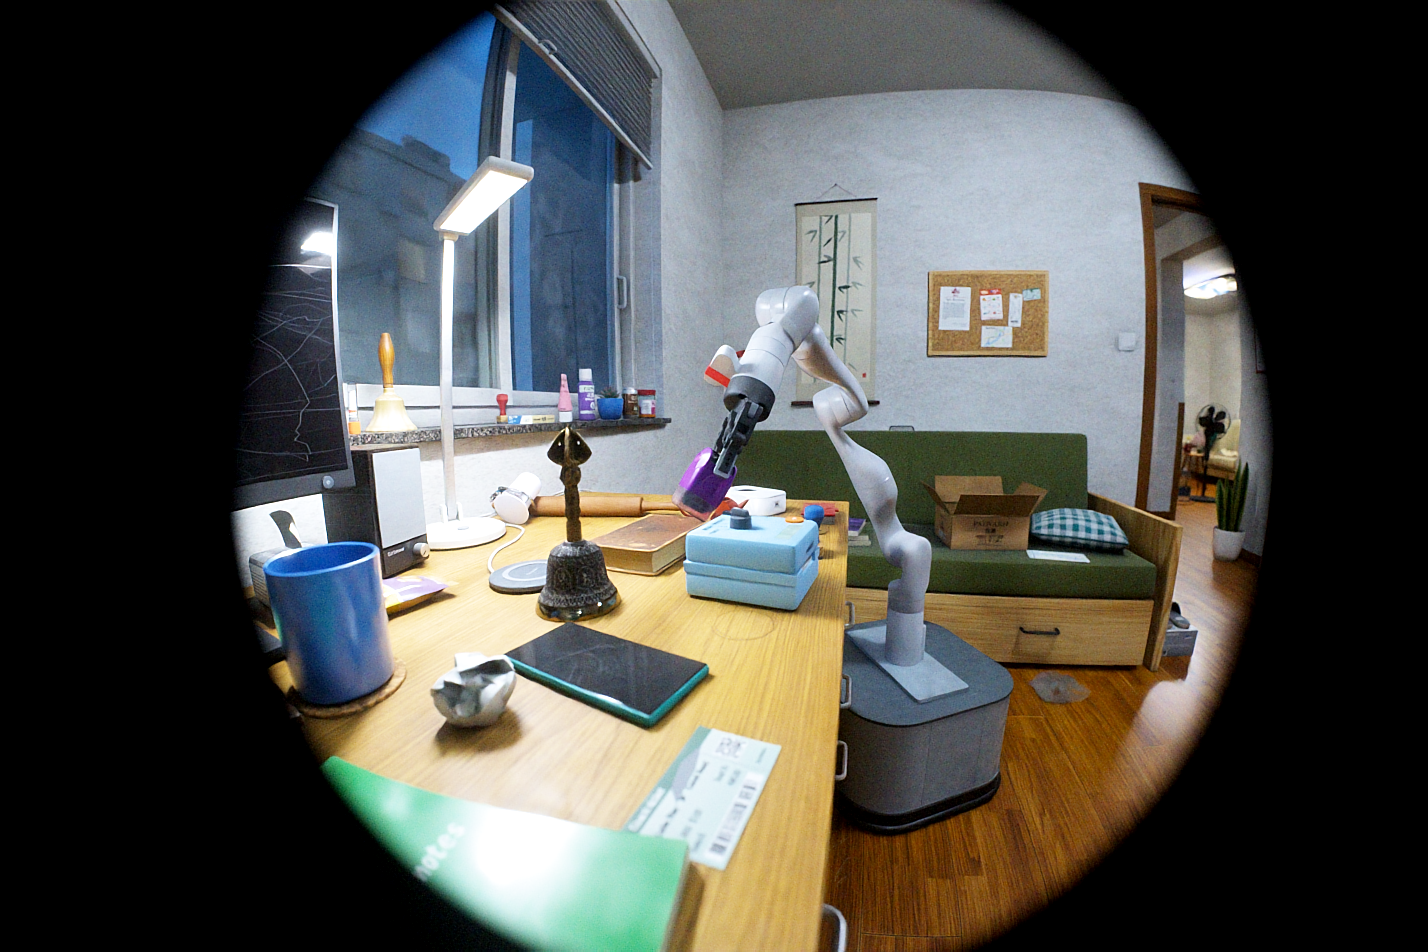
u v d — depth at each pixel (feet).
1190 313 20.887
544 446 3.505
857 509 7.373
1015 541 5.554
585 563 1.431
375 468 1.605
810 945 0.477
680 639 1.285
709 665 1.151
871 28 5.659
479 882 0.497
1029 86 6.511
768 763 0.808
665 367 5.756
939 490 6.440
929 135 7.100
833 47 6.114
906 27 5.569
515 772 0.762
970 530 5.614
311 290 1.343
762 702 0.998
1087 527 5.354
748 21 5.606
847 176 7.482
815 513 1.973
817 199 7.640
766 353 2.219
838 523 2.606
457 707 0.840
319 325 1.384
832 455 7.504
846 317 7.761
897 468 7.271
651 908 0.495
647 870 0.551
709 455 1.982
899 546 3.647
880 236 7.496
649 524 2.166
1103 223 6.667
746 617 1.423
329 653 0.843
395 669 1.040
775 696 1.020
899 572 5.454
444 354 2.148
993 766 3.366
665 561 1.873
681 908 0.530
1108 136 6.419
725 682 1.076
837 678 1.089
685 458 6.519
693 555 1.545
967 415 7.545
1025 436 6.877
